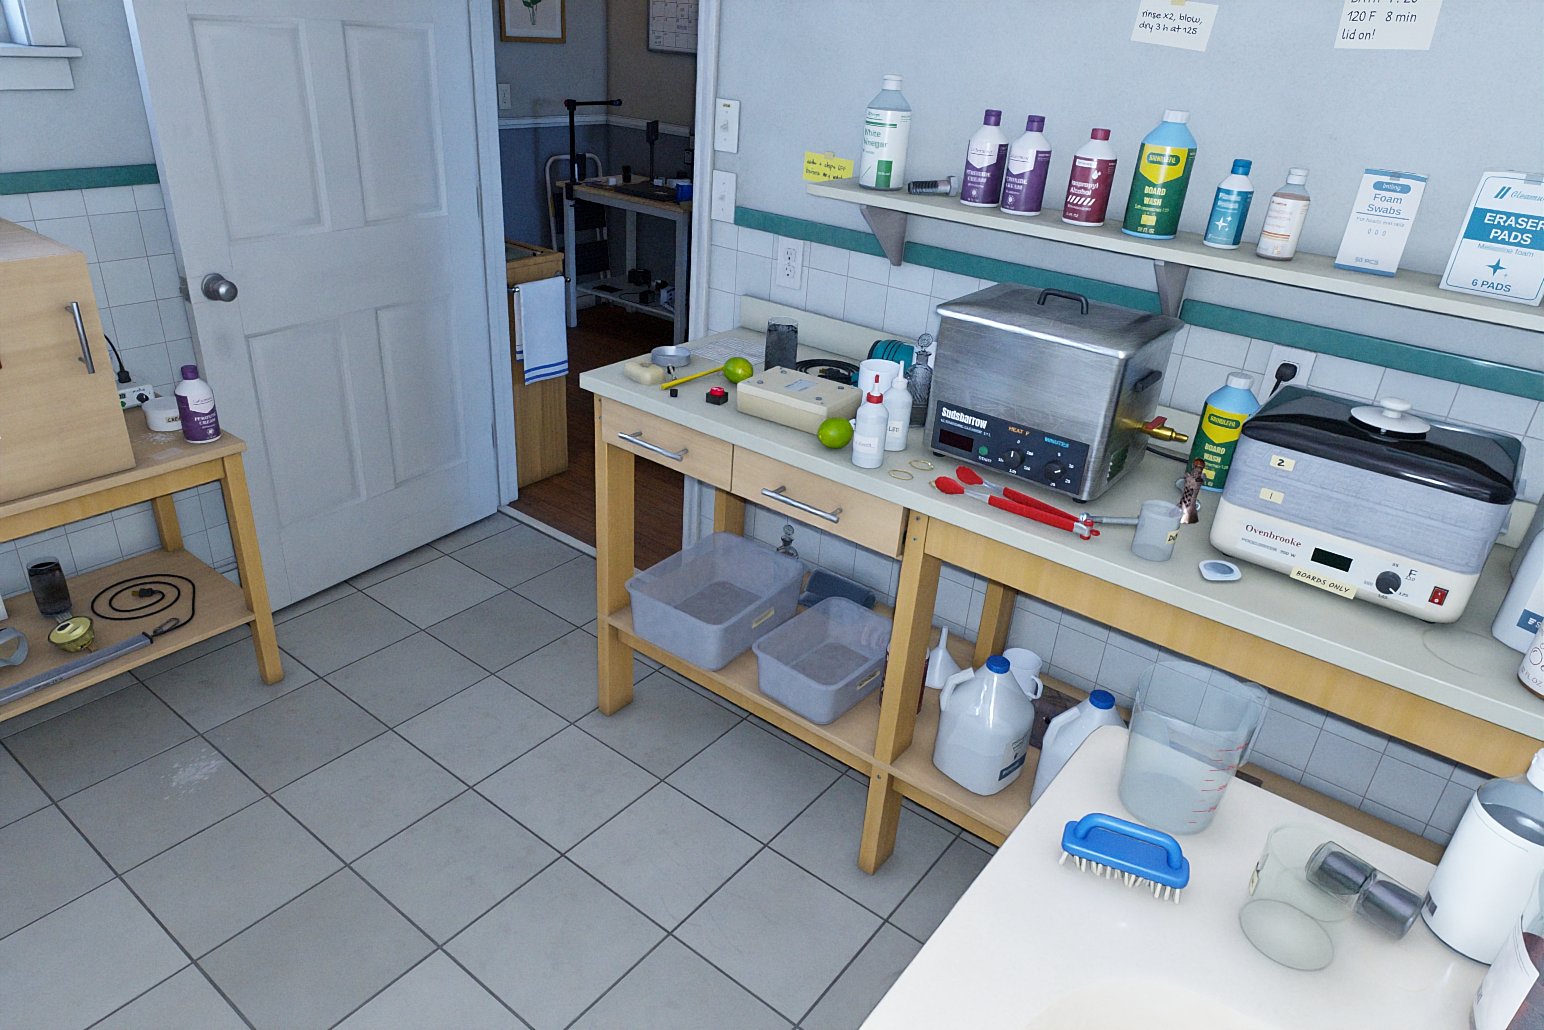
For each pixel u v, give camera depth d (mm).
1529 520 1526
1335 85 1584
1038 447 1662
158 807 2129
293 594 2830
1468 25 1462
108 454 2043
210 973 1784
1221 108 1692
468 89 2808
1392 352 1646
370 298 2748
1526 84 1444
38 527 1987
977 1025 828
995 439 1707
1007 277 2014
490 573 3077
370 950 1848
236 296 2371
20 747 2264
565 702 2538
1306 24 1581
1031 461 1679
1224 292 1783
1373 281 1496
